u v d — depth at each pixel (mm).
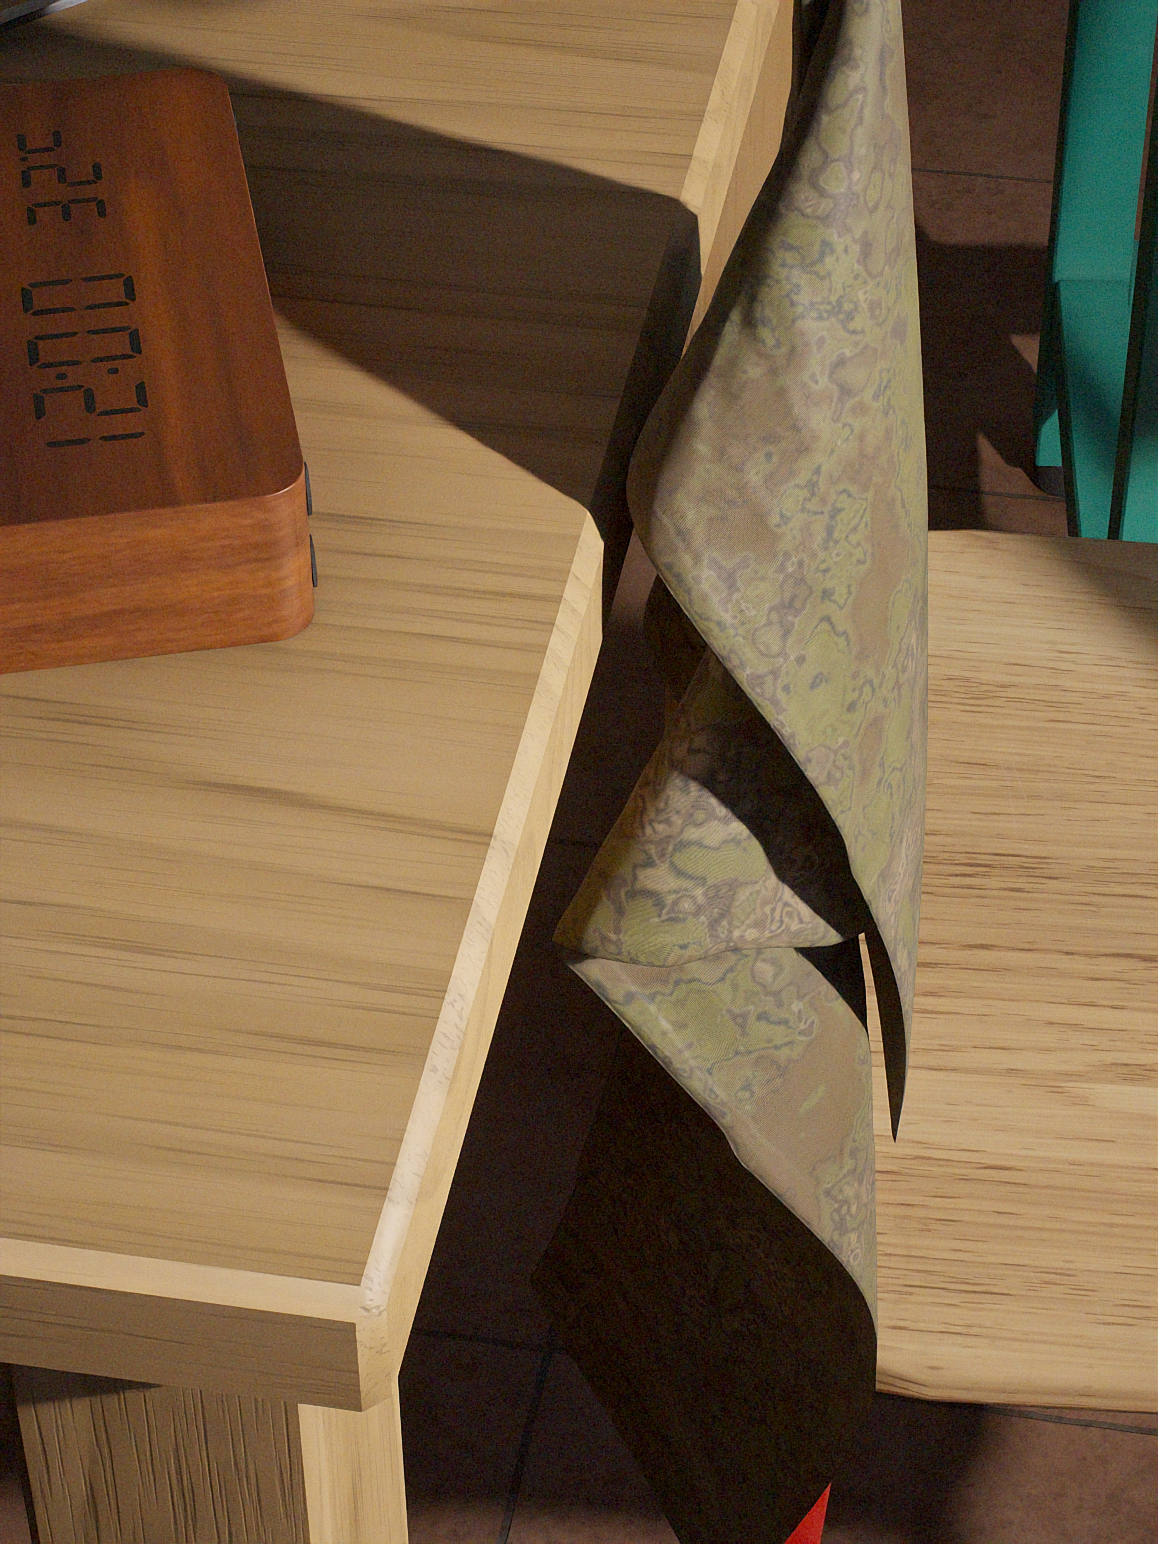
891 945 795
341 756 676
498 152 826
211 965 637
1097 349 1818
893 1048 883
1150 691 1141
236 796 669
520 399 757
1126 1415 1507
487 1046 656
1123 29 1769
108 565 682
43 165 761
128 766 675
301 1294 585
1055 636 1161
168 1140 607
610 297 784
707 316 714
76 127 771
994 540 1197
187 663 696
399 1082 616
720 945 781
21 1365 634
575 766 1802
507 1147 1618
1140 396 1465
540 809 686
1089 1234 979
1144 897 1073
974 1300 962
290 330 776
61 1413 641
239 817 665
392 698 688
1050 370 1901
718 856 772
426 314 780
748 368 709
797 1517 955
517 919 673
